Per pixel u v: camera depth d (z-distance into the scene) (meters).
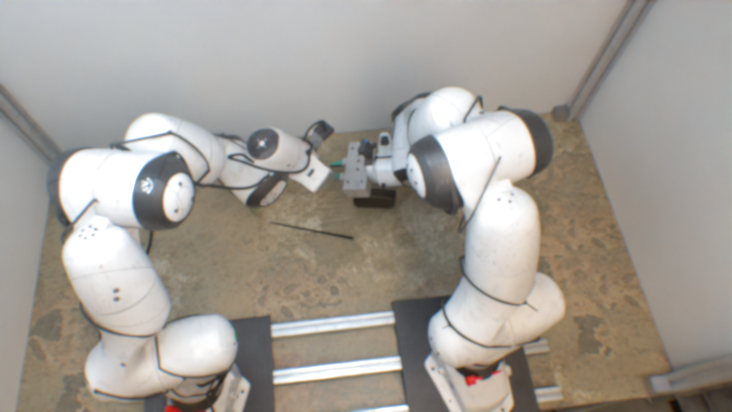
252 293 1.362
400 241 1.424
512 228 0.732
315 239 1.428
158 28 1.152
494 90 1.484
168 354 0.879
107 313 0.761
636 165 1.333
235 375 1.175
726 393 1.763
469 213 0.774
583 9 1.245
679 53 1.135
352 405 1.239
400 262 1.398
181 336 0.892
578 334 1.310
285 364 1.281
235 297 1.357
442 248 1.415
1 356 1.206
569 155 1.544
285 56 1.272
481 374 1.104
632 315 1.331
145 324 0.800
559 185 1.499
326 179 1.253
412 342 1.267
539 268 1.388
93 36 1.151
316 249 1.415
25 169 1.381
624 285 1.366
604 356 1.286
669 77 1.175
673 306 1.244
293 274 1.384
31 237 1.376
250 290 1.365
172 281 1.377
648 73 1.247
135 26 1.140
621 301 1.347
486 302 0.840
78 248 0.717
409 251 1.411
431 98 0.845
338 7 1.156
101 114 1.386
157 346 0.882
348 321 1.301
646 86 1.260
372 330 1.317
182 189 0.741
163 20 1.134
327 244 1.422
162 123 0.811
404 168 1.144
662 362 1.279
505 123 0.765
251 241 1.427
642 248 1.344
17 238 1.314
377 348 1.297
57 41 1.152
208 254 1.410
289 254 1.409
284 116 1.482
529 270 0.791
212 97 1.375
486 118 0.784
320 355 1.290
